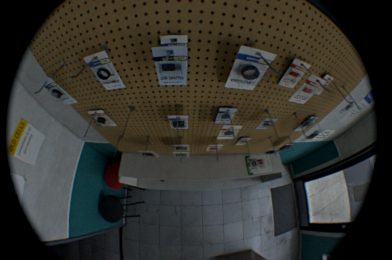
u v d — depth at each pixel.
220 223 1.342
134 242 1.128
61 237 0.323
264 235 1.195
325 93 0.329
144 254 1.048
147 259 1.011
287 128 0.611
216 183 1.201
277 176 0.953
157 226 1.294
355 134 0.565
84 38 0.181
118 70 0.298
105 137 0.685
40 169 0.344
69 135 0.627
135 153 0.948
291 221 1.245
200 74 0.334
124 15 0.165
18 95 0.186
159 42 0.242
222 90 0.389
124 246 1.069
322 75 0.261
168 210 1.423
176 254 1.093
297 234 1.100
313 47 0.190
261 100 0.422
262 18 0.172
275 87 0.357
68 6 0.087
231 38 0.232
